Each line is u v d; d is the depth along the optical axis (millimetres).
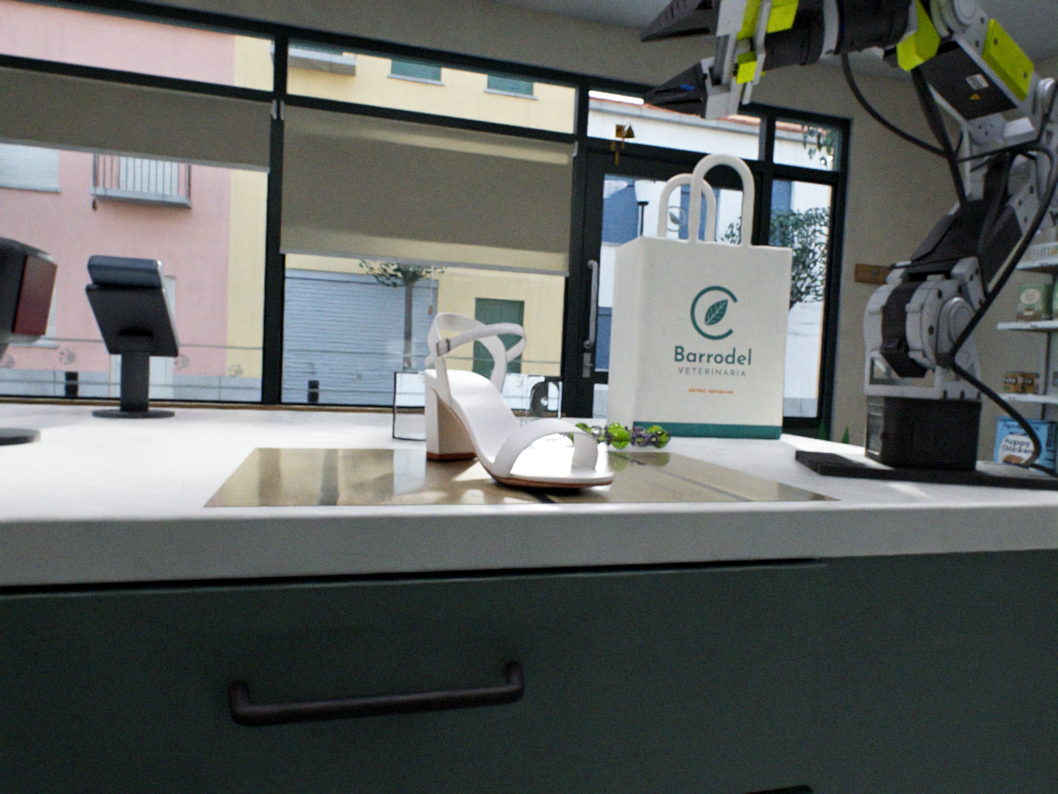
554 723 450
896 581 540
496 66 3351
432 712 428
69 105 2822
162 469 526
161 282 885
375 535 416
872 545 514
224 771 397
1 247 588
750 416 997
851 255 3923
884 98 3923
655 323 960
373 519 415
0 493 416
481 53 3303
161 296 879
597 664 456
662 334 963
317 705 375
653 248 953
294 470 546
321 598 406
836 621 527
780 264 993
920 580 546
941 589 553
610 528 456
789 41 600
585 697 455
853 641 532
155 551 384
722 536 479
